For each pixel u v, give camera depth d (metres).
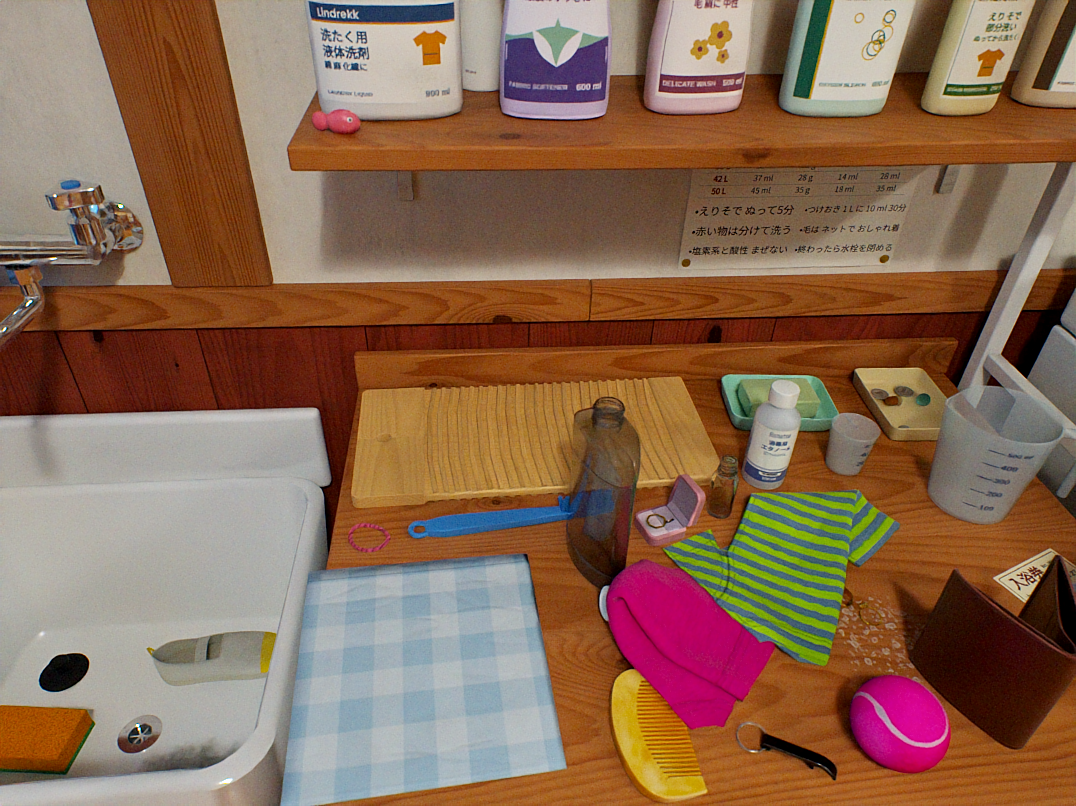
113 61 0.740
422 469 0.830
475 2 0.682
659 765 0.583
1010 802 0.578
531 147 0.610
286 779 0.573
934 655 0.640
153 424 0.970
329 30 0.606
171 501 1.022
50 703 1.039
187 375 0.958
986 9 0.633
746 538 0.768
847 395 0.983
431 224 0.871
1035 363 0.968
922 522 0.805
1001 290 0.927
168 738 1.002
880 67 0.655
